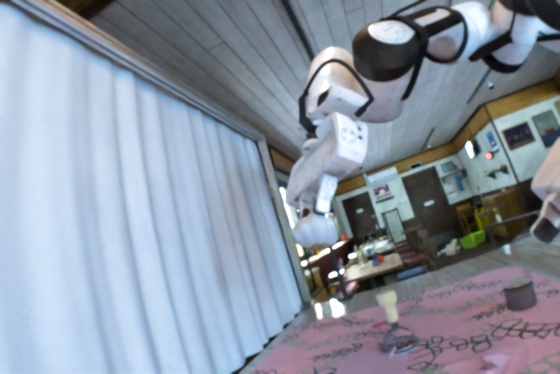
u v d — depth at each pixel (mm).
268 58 2223
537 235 222
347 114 436
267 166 1377
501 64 595
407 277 2971
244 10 1686
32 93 428
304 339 793
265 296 963
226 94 2537
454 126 6122
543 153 4575
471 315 559
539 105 4695
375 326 720
